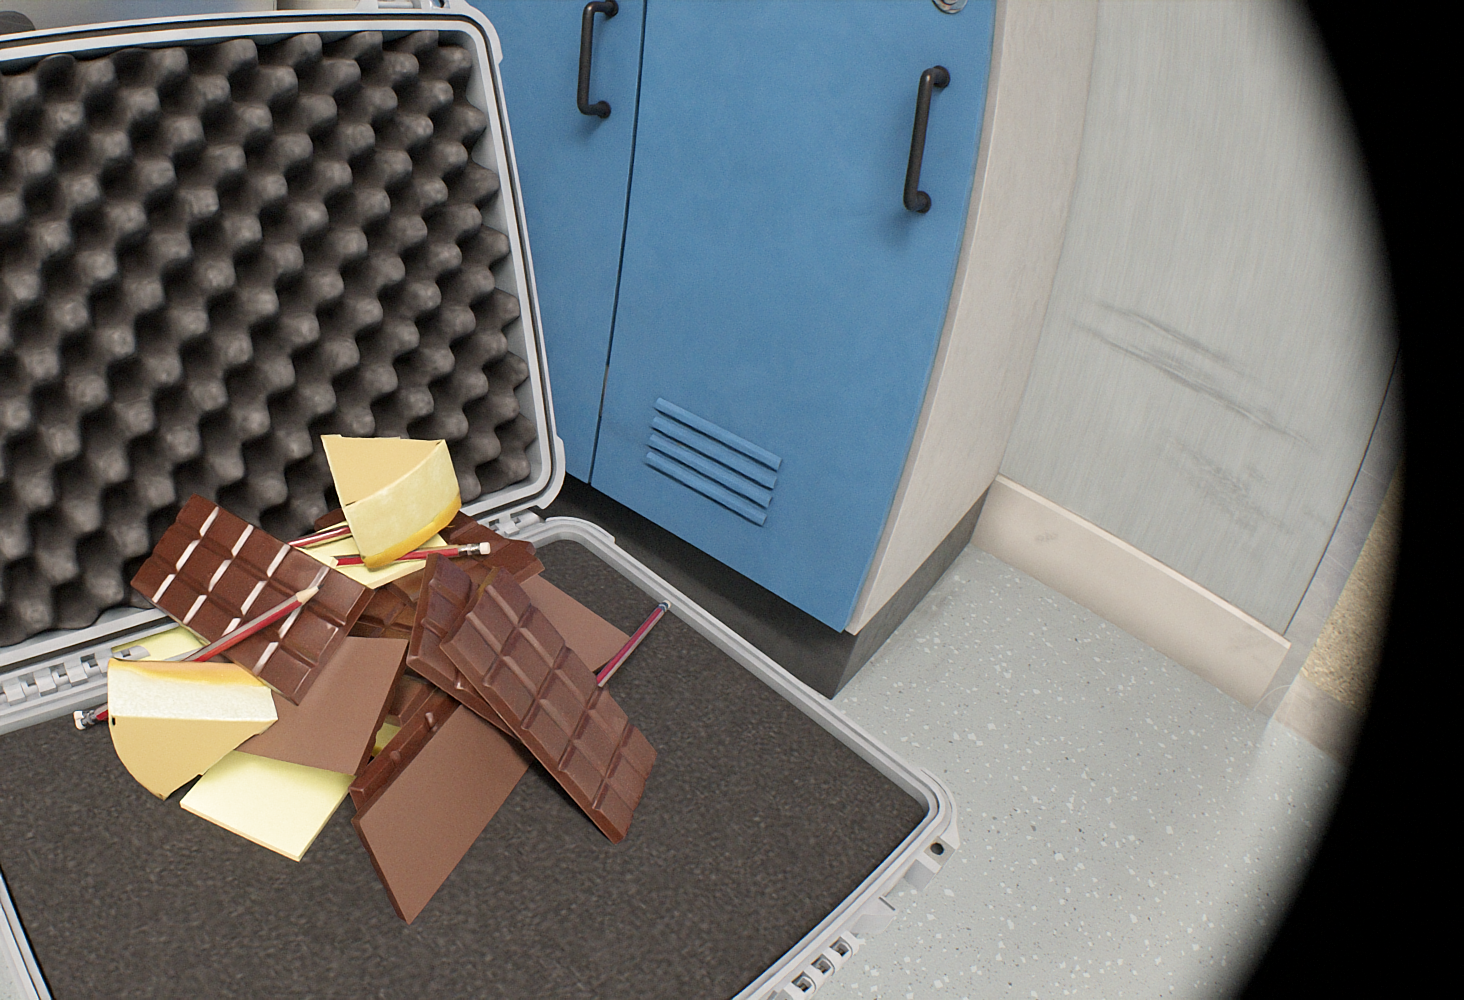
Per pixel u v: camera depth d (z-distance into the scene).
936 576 0.900
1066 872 0.549
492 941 0.417
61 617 0.573
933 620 0.862
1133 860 0.539
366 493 0.530
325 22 0.616
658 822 0.483
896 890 0.573
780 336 0.672
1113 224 0.742
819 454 0.670
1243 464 0.659
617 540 0.947
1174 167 0.657
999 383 0.751
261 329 0.639
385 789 0.425
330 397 0.638
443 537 0.585
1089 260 0.781
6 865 0.439
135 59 0.567
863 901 0.407
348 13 0.624
